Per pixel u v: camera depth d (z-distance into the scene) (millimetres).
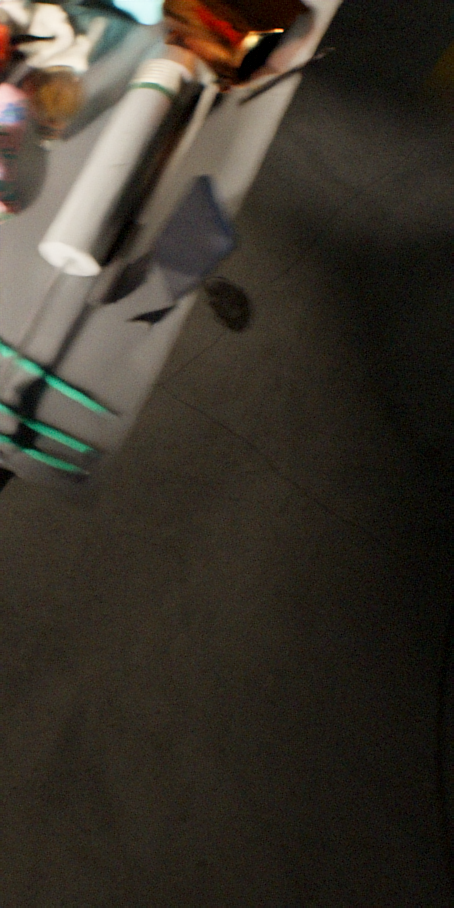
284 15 475
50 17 603
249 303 1486
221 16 490
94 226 521
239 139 608
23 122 611
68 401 542
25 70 626
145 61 574
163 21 573
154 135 547
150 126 544
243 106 617
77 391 544
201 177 435
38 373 545
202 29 515
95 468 527
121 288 568
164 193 592
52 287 534
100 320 560
